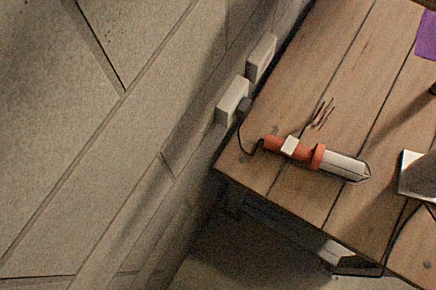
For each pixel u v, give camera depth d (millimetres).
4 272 337
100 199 452
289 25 1043
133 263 787
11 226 310
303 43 1066
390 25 1088
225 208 1726
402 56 1055
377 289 1628
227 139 1072
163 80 442
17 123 254
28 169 292
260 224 1710
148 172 568
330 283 1634
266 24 781
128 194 536
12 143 260
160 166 609
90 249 509
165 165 632
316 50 1059
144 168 542
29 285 396
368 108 1004
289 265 1656
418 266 879
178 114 557
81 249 479
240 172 946
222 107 739
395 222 910
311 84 1025
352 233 901
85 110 323
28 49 230
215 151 995
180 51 444
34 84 250
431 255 887
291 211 916
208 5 450
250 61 772
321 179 942
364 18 1095
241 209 1552
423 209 921
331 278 1641
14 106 244
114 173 451
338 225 907
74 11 249
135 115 421
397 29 1083
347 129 985
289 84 1025
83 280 548
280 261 1661
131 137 442
